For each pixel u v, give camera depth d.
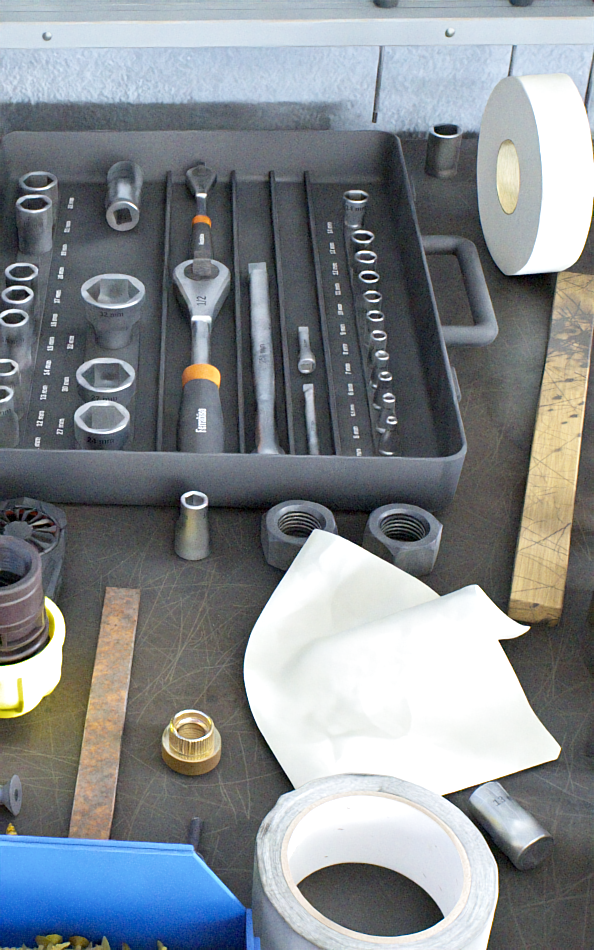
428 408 1.009
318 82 1.338
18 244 1.210
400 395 1.025
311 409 1.003
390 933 0.705
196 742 0.774
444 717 0.803
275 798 0.770
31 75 1.365
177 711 0.820
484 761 0.777
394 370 1.048
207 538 0.907
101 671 0.840
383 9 1.202
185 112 1.368
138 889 0.672
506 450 0.981
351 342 1.078
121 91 1.363
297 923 0.656
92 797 0.772
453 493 0.926
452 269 1.157
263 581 0.896
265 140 1.253
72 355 1.083
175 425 1.012
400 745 0.785
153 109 1.370
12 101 1.382
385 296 1.123
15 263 1.187
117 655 0.849
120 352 1.076
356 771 0.770
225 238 1.201
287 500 0.934
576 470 0.937
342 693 0.813
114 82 1.359
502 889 0.721
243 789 0.776
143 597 0.891
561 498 0.917
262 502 0.937
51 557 0.872
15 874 0.675
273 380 1.021
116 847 0.660
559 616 0.848
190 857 0.655
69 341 1.095
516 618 0.859
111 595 0.888
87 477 0.938
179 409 1.026
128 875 0.667
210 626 0.869
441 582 0.888
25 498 0.912
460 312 1.110
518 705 0.803
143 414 1.023
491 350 1.070
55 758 0.798
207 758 0.778
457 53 1.310
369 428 0.998
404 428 0.996
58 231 1.223
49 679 0.806
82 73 1.358
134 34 1.214
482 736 0.790
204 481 0.930
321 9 1.209
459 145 1.256
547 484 0.927
